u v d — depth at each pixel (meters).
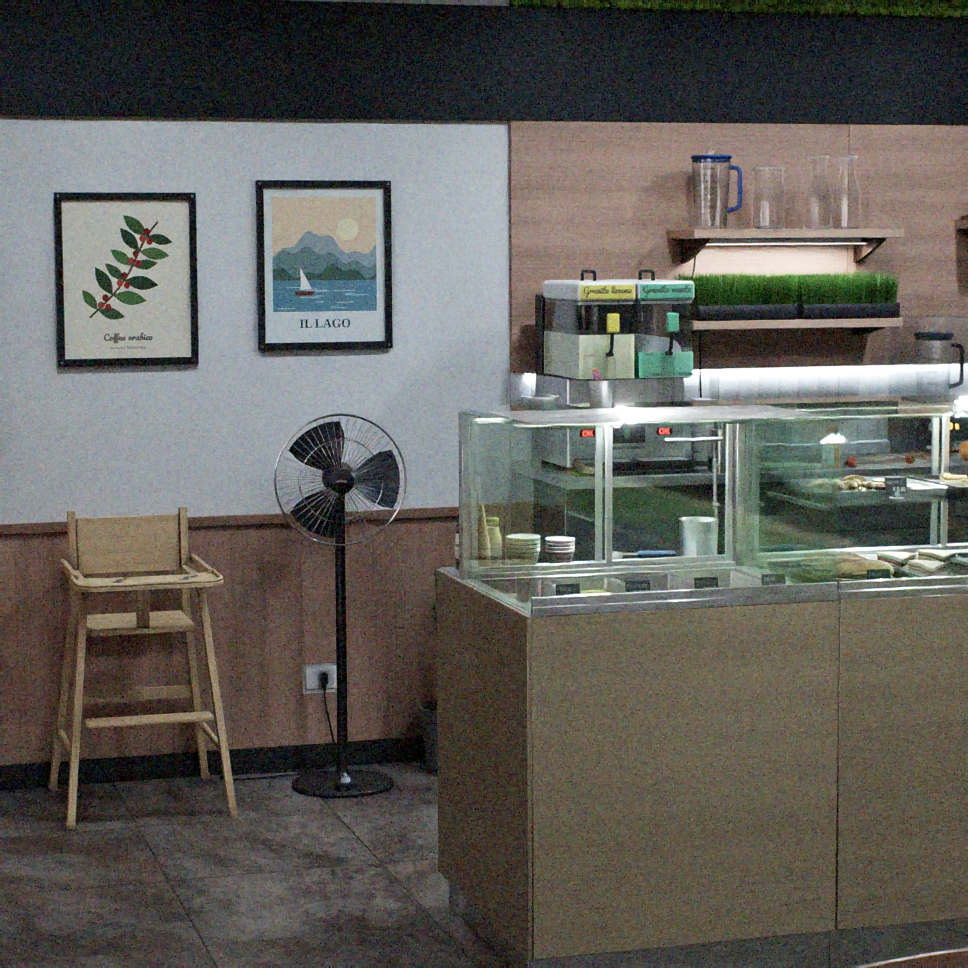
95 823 6.890
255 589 7.481
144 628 6.943
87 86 7.149
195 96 7.247
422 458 7.606
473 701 5.614
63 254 7.196
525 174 7.587
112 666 7.373
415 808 7.054
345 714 7.312
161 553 7.245
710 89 7.737
